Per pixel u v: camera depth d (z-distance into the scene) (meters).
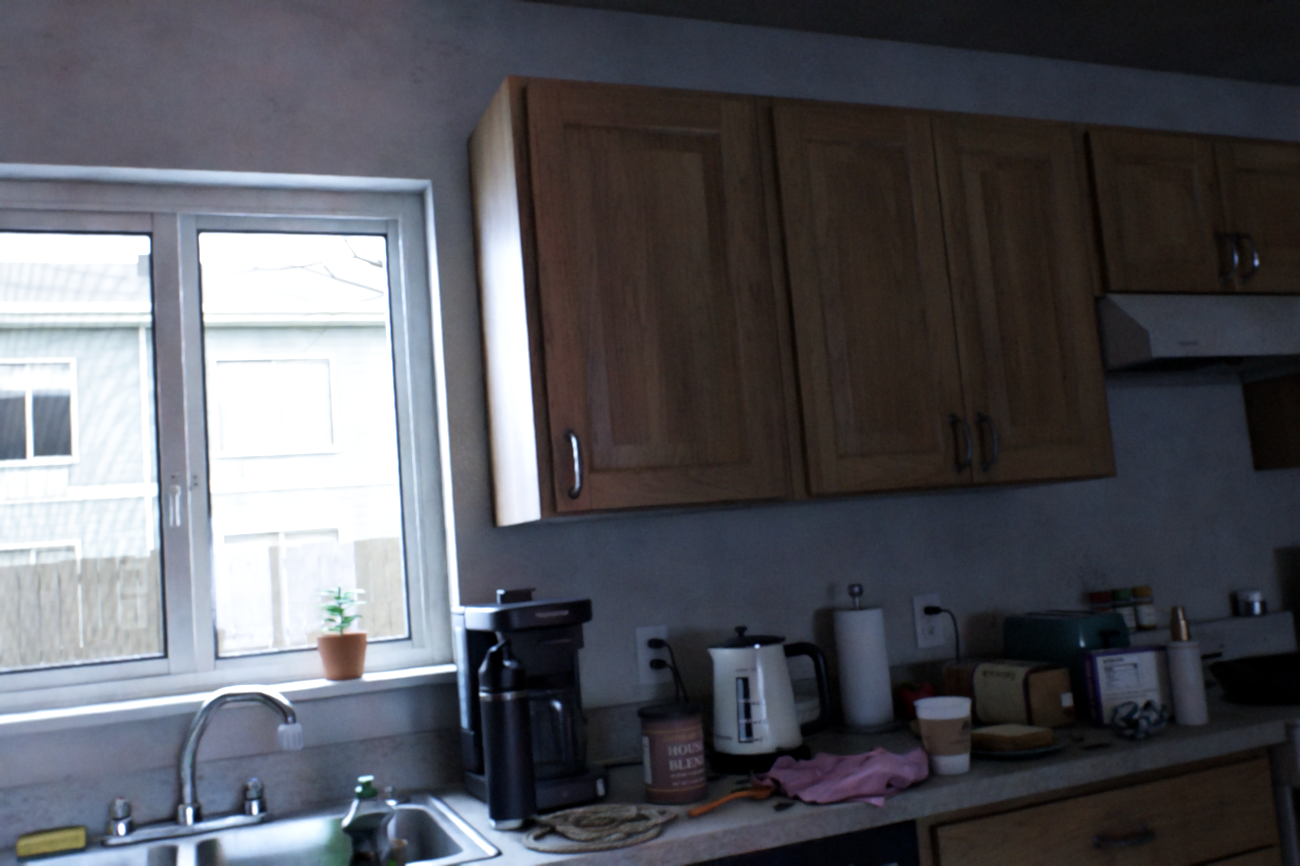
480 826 1.702
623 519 2.247
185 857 1.642
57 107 1.961
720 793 1.791
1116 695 2.055
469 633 1.911
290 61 2.122
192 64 2.055
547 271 1.897
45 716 1.810
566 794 1.764
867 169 2.167
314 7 2.152
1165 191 2.451
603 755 2.148
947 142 2.245
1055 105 2.812
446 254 2.185
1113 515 2.708
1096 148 2.391
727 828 1.569
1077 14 2.586
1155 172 2.454
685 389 1.964
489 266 2.099
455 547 2.117
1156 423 2.797
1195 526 2.801
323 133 2.127
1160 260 2.428
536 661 1.810
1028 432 2.230
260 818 1.826
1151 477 2.768
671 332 1.968
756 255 2.050
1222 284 2.476
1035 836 1.779
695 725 1.770
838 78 2.579
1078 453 2.265
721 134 2.057
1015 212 2.287
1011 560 2.581
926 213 2.203
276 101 2.103
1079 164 2.394
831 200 2.127
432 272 2.210
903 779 1.685
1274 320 2.413
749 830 1.579
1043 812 1.790
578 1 2.335
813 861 1.635
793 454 2.047
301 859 1.815
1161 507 2.768
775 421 2.020
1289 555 2.908
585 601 1.852
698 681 2.261
